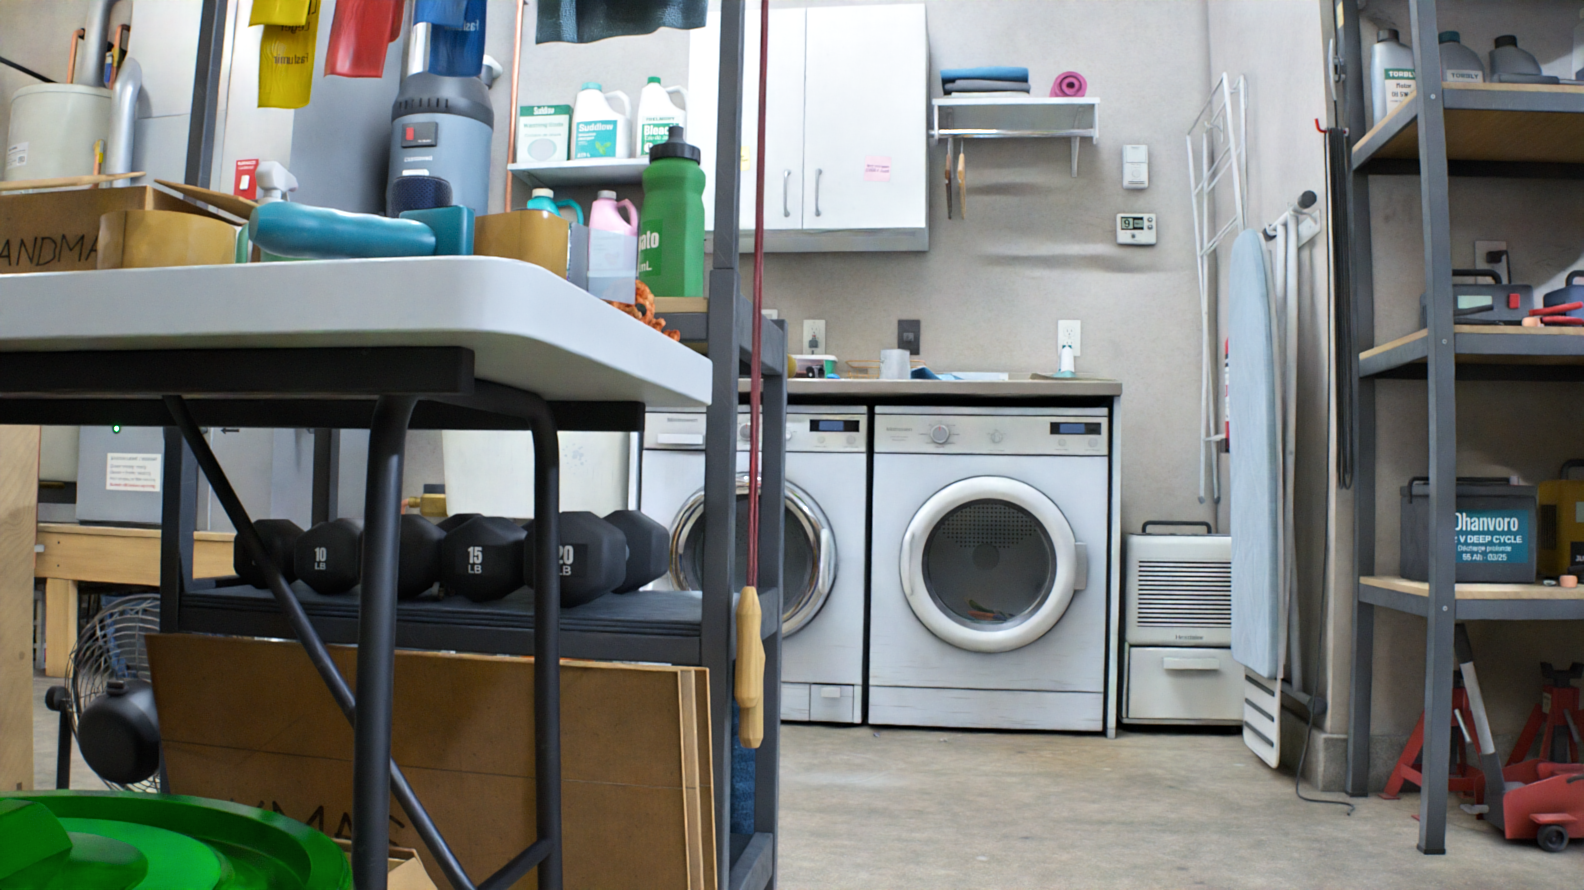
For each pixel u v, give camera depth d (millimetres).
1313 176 2502
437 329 662
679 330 1260
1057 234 3636
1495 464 2303
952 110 3461
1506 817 1860
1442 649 1864
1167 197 3589
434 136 3577
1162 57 3613
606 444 3182
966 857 1908
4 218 1039
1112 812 2188
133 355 758
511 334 672
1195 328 3555
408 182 1360
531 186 3768
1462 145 2215
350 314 671
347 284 672
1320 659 2417
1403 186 2362
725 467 1244
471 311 661
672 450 3128
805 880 1781
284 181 1435
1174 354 3561
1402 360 2050
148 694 1611
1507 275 2318
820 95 3448
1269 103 2867
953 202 3692
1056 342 3619
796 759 2644
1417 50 1933
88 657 3612
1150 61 3618
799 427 3075
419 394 738
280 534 1423
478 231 783
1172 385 3557
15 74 4300
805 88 3457
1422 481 2326
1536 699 2262
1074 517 2958
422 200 1361
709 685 1234
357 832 747
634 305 1118
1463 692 2134
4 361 777
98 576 3222
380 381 728
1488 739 1923
